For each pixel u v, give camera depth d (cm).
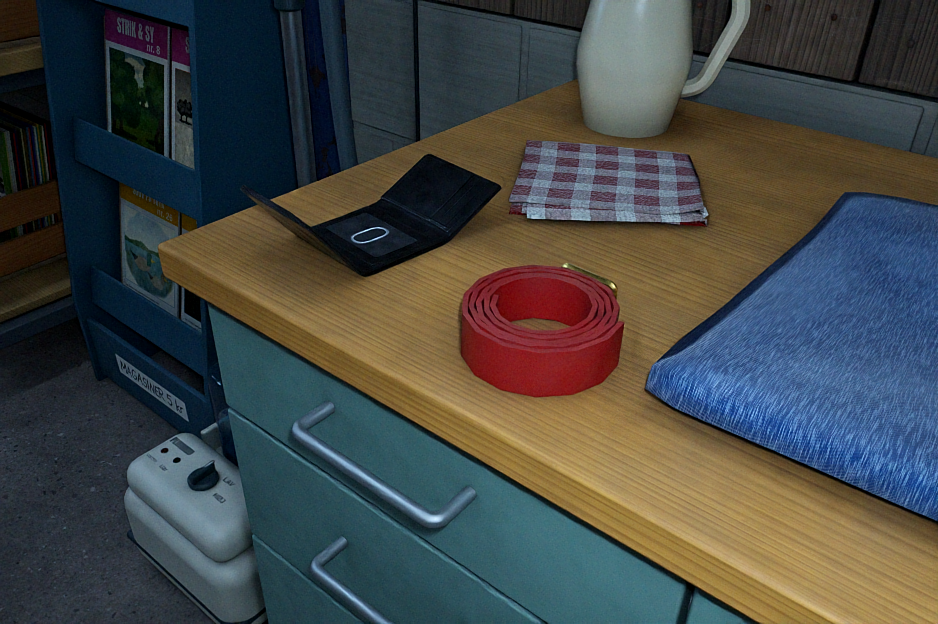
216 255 58.1
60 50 150.4
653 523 37.5
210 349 142.4
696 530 36.7
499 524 49.2
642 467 40.2
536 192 66.5
